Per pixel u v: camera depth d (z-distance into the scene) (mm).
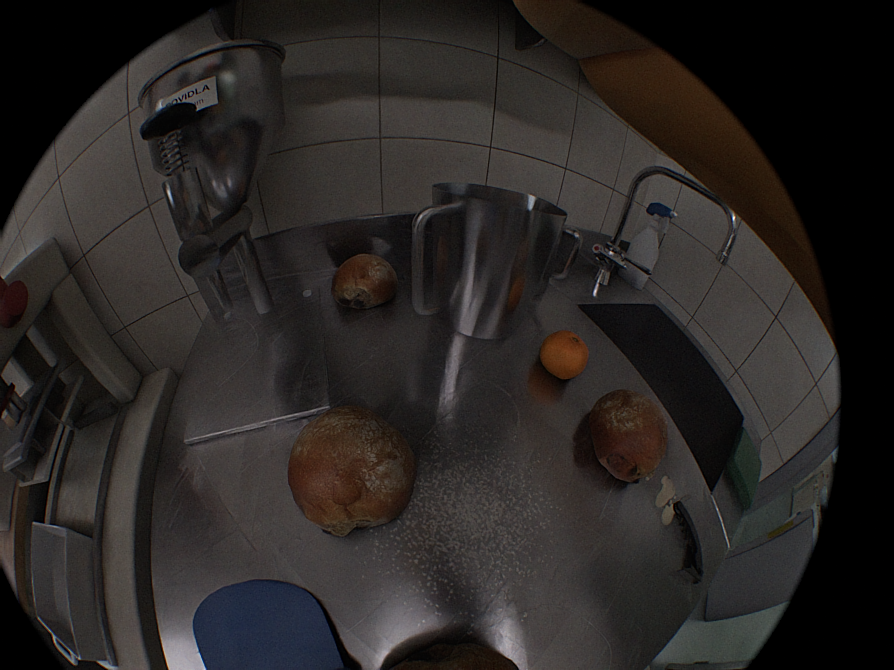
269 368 271
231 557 157
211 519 174
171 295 342
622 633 104
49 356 210
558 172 341
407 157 301
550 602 139
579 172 337
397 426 237
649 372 529
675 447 211
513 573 158
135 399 375
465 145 293
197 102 63
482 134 276
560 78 148
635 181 249
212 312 371
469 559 167
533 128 260
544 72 145
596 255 404
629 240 505
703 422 361
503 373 278
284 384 257
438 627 136
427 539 177
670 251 383
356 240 382
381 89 191
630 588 130
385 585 156
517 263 217
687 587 106
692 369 383
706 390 346
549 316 354
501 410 248
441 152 301
